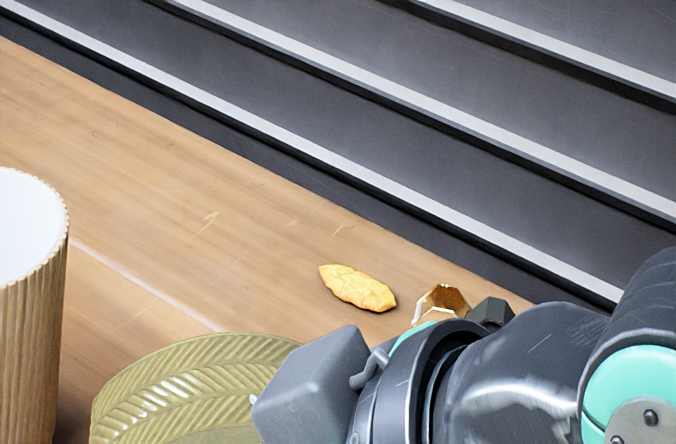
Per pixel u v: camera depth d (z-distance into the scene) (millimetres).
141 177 848
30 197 602
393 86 923
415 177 942
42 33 1169
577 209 862
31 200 602
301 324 726
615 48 807
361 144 965
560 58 820
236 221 811
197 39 1043
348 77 937
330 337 325
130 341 701
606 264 860
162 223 803
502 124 878
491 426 274
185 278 755
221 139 1063
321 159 980
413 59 911
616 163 832
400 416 286
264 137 1016
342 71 942
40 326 557
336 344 318
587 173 839
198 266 767
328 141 985
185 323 719
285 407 314
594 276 866
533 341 280
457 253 941
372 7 921
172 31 1059
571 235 871
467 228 912
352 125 966
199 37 1041
